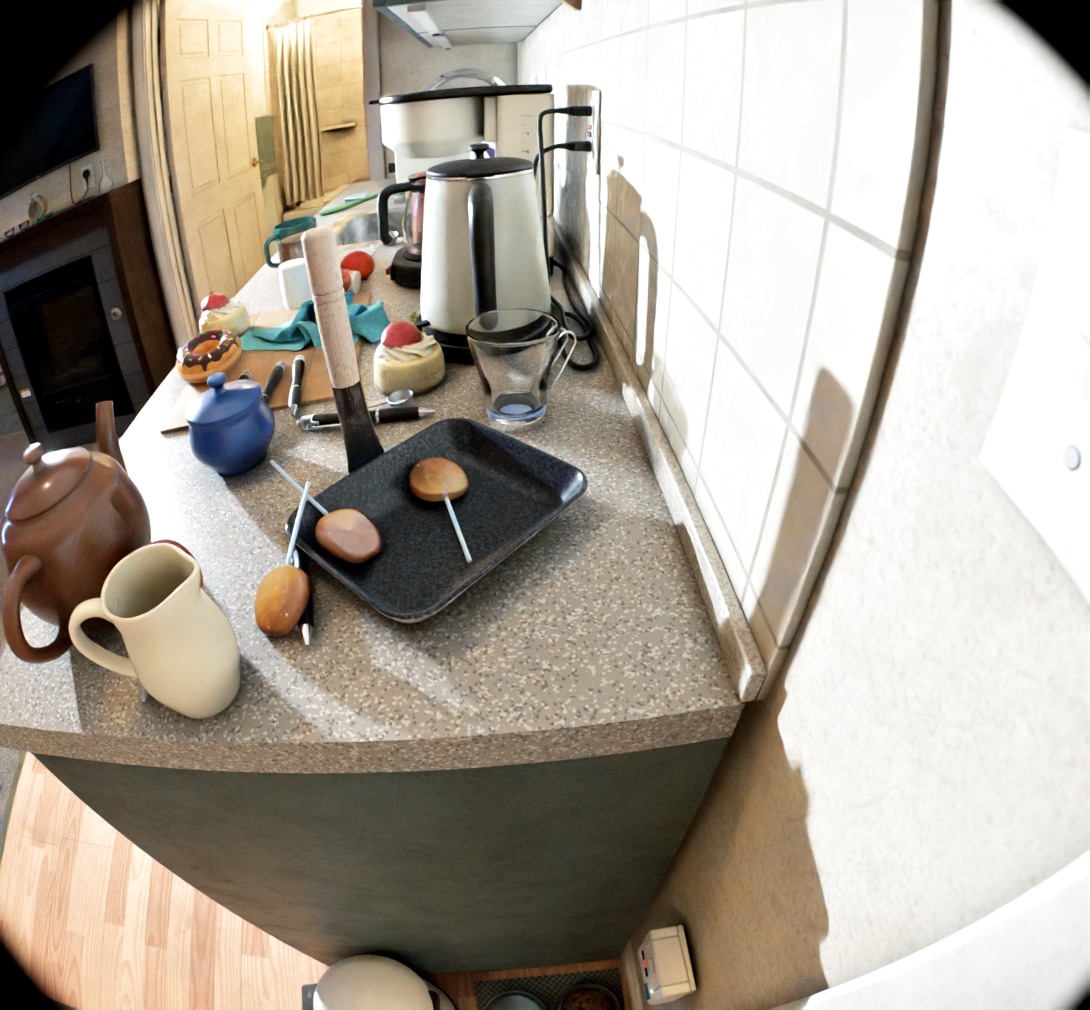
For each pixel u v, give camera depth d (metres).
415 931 0.679
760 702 0.376
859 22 0.152
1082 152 0.088
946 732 0.190
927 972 0.156
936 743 0.196
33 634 0.376
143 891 0.968
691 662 0.386
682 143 0.376
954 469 0.183
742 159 0.290
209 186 2.273
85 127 1.436
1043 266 0.118
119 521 0.359
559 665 0.385
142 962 0.837
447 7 0.729
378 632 0.401
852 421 0.235
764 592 0.344
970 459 0.174
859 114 0.177
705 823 0.500
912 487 0.210
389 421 0.592
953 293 0.167
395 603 0.419
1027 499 0.143
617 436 0.574
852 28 0.158
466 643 0.396
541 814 0.434
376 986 0.691
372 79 1.794
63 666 0.357
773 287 0.288
